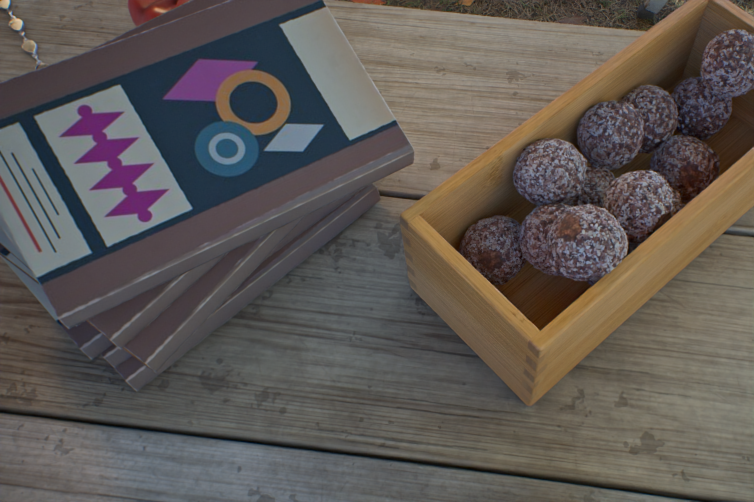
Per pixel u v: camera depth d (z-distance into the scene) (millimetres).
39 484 394
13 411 417
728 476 400
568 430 410
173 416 412
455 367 427
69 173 341
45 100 346
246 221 354
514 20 556
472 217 428
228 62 372
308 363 427
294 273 455
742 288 453
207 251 348
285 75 377
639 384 423
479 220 431
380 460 402
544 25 554
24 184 336
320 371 425
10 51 536
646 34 442
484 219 423
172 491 393
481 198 420
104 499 391
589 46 544
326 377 423
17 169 336
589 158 439
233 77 371
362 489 394
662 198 389
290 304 445
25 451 402
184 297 381
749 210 479
